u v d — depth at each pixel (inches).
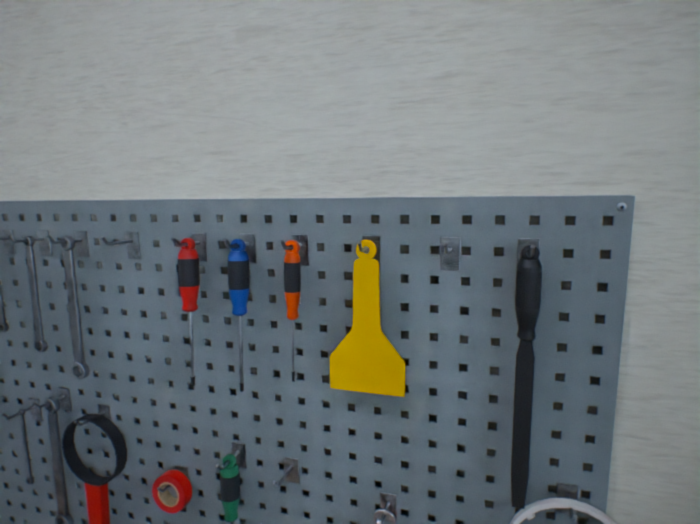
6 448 35.24
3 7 28.57
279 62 23.99
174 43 25.57
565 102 20.45
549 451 22.84
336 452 26.52
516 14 20.39
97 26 26.83
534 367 22.30
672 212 20.02
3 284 32.06
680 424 21.49
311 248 24.63
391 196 23.54
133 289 28.73
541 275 20.14
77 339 28.92
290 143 24.63
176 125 26.49
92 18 26.83
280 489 29.09
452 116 21.96
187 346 28.30
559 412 22.34
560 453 22.69
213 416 28.71
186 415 29.34
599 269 20.65
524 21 20.34
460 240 22.18
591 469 23.09
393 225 23.07
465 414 23.78
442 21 21.33
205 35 24.94
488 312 22.47
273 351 27.36
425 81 22.03
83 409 32.99
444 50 21.53
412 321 23.70
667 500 22.28
